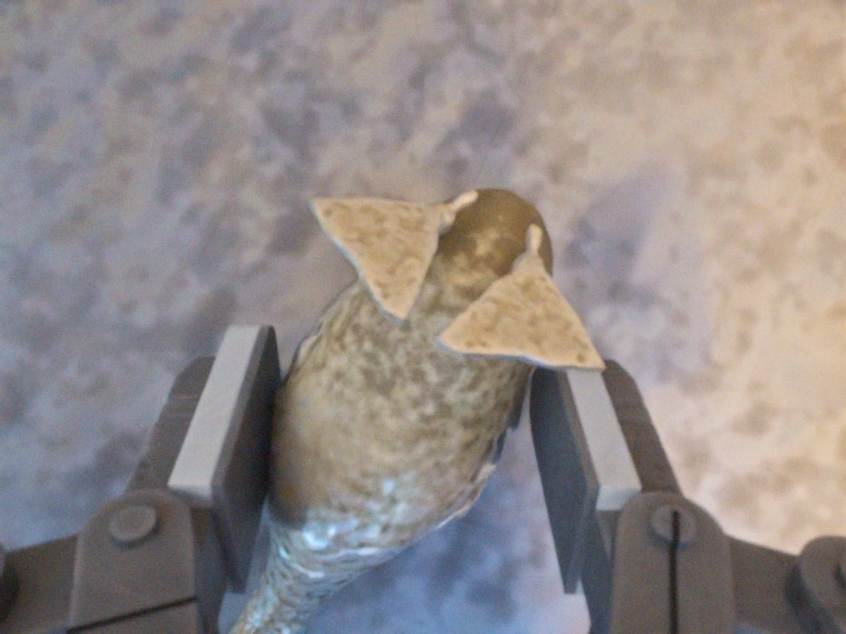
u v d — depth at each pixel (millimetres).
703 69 139
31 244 139
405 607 128
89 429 134
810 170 136
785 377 131
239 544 93
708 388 131
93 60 144
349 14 144
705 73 139
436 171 139
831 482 128
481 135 139
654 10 141
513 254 98
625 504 82
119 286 138
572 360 78
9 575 75
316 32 143
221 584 91
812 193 135
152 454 94
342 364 99
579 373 103
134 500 81
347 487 97
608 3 142
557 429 102
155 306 137
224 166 140
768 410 130
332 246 137
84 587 72
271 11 144
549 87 140
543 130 139
